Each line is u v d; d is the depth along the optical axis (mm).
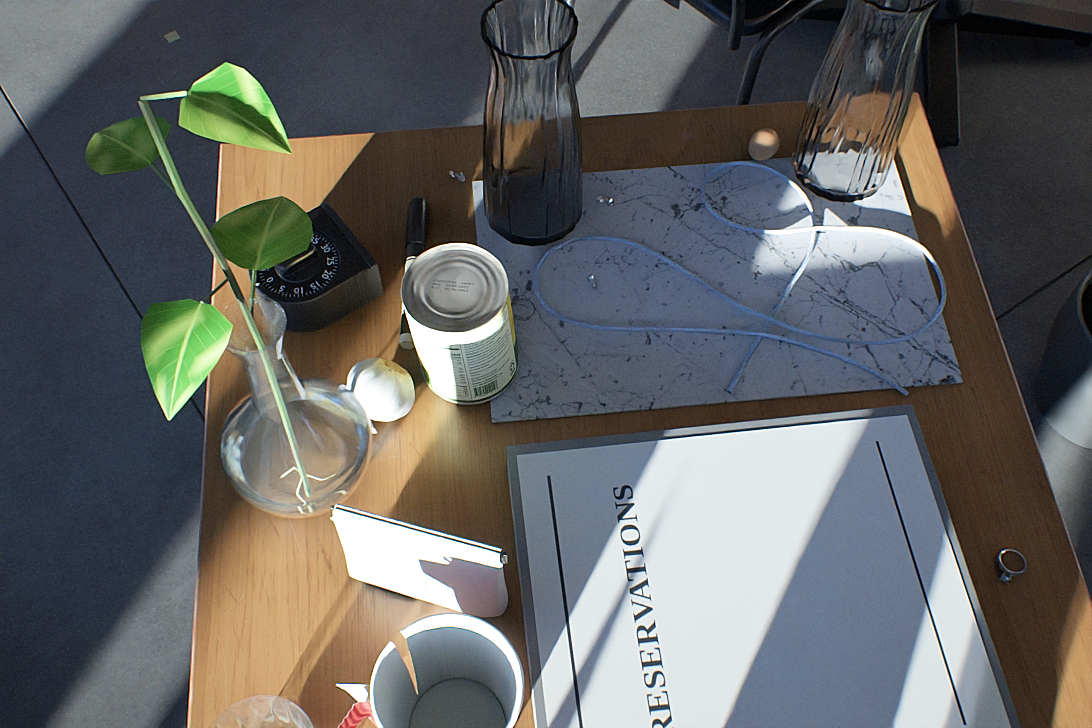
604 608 795
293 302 912
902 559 814
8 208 2167
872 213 1007
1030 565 850
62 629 1767
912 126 1060
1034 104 2302
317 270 929
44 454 1914
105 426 1940
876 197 1016
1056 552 855
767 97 2309
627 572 809
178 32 2394
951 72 2267
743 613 792
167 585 1802
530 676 805
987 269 2103
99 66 2346
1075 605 835
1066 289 2082
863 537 823
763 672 770
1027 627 827
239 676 808
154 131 600
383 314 957
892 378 925
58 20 2411
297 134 2258
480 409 913
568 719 753
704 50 2373
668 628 787
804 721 752
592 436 901
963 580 805
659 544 821
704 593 800
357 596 837
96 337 2027
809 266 979
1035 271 2101
